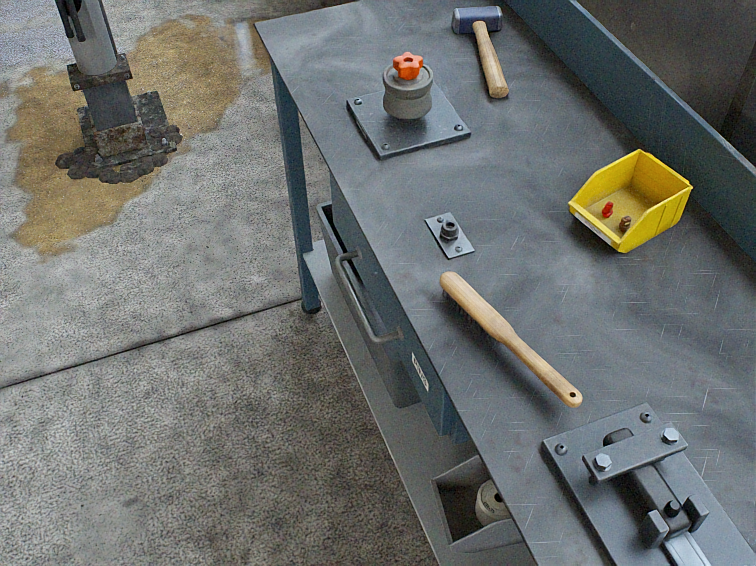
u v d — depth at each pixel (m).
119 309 2.279
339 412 2.042
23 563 1.789
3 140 2.799
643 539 0.872
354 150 1.342
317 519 1.850
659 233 1.201
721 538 0.872
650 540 0.855
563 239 1.197
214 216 2.529
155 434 2.005
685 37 1.391
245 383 2.104
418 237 1.204
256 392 2.085
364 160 1.325
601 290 1.129
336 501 1.879
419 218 1.231
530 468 0.946
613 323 1.090
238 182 2.636
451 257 1.170
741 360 1.046
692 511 0.855
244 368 2.137
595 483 0.908
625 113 1.363
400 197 1.263
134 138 2.701
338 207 1.353
